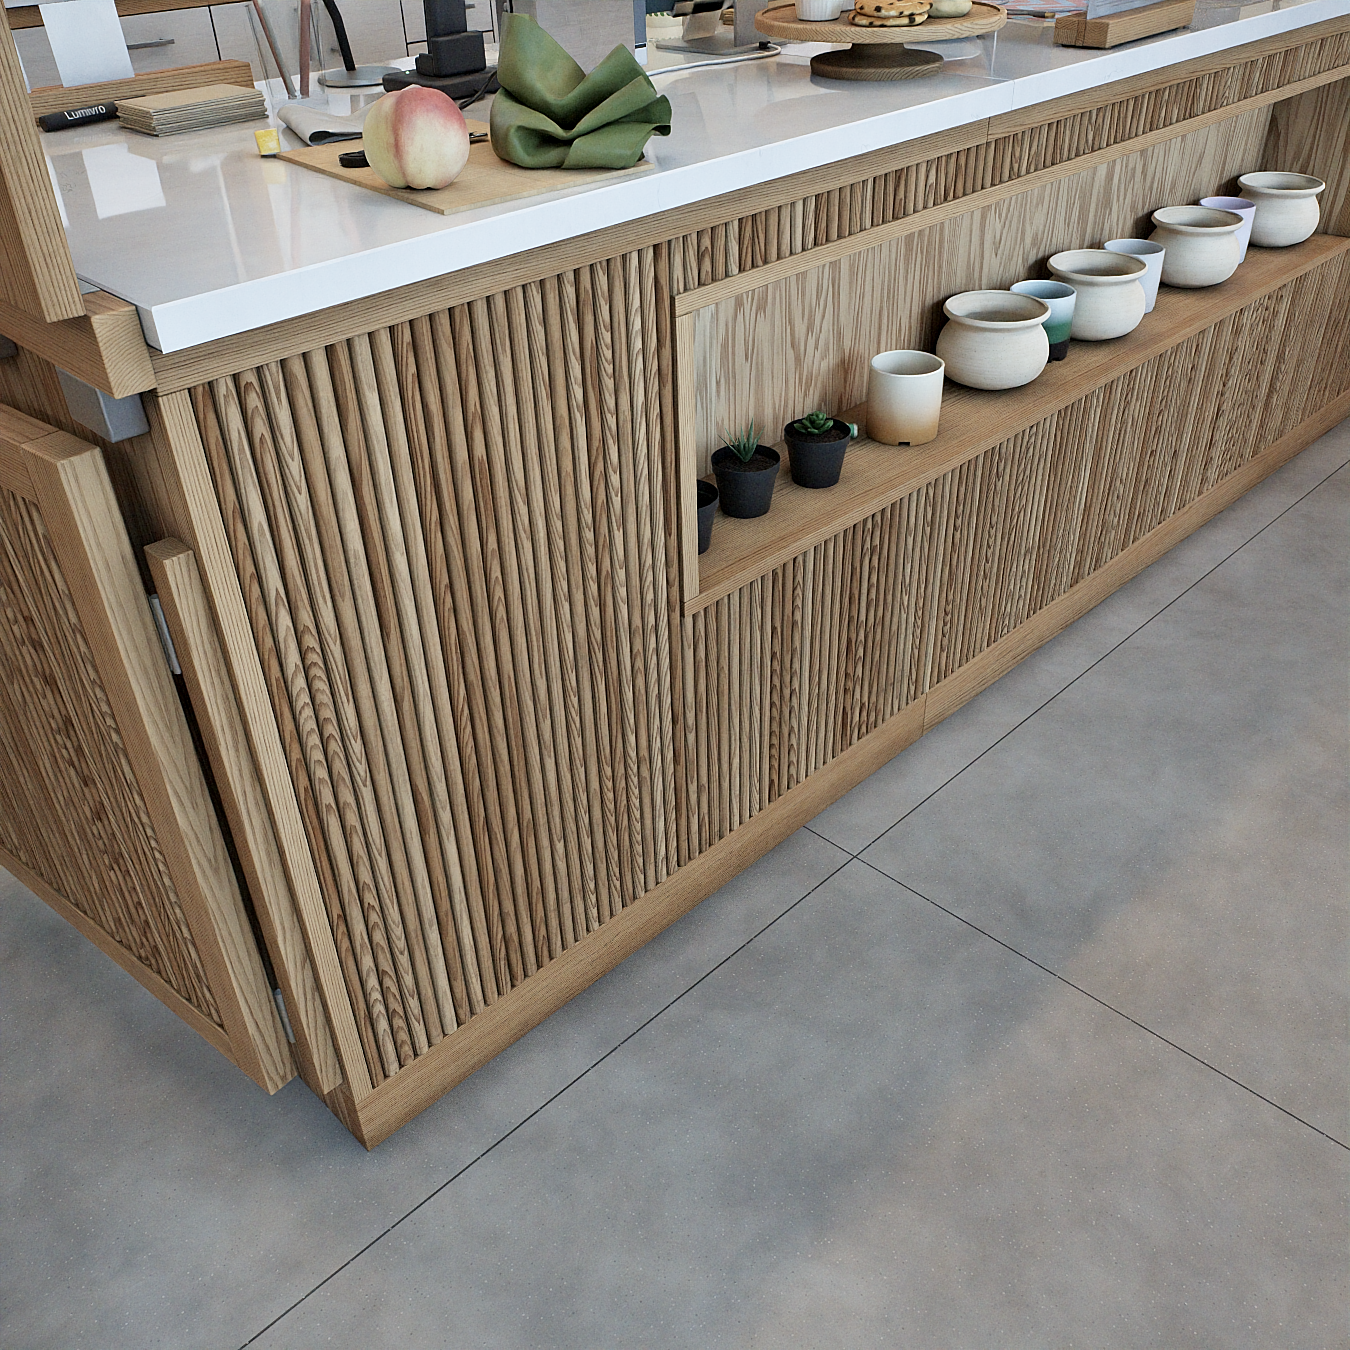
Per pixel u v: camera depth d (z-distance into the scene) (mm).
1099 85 1540
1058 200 1967
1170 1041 1423
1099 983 1496
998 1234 1237
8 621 1117
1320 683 1988
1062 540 1996
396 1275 1221
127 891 1274
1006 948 1546
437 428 1029
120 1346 1171
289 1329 1180
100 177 1108
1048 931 1568
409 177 983
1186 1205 1256
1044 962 1526
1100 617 2169
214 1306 1201
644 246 1109
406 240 908
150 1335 1179
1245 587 2237
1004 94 1360
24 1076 1432
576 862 1397
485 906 1321
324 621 1024
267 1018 1223
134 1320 1192
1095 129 1584
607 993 1507
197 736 1129
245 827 1062
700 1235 1245
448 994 1327
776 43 1616
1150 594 2227
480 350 1031
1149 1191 1270
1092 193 2033
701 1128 1347
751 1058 1421
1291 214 2291
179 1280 1223
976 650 1923
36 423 929
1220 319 2091
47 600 1021
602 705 1322
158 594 955
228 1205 1289
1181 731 1896
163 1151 1344
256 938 1289
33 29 2622
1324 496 2518
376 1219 1271
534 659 1222
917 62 1397
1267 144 2425
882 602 1659
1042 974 1510
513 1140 1342
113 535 921
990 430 1702
